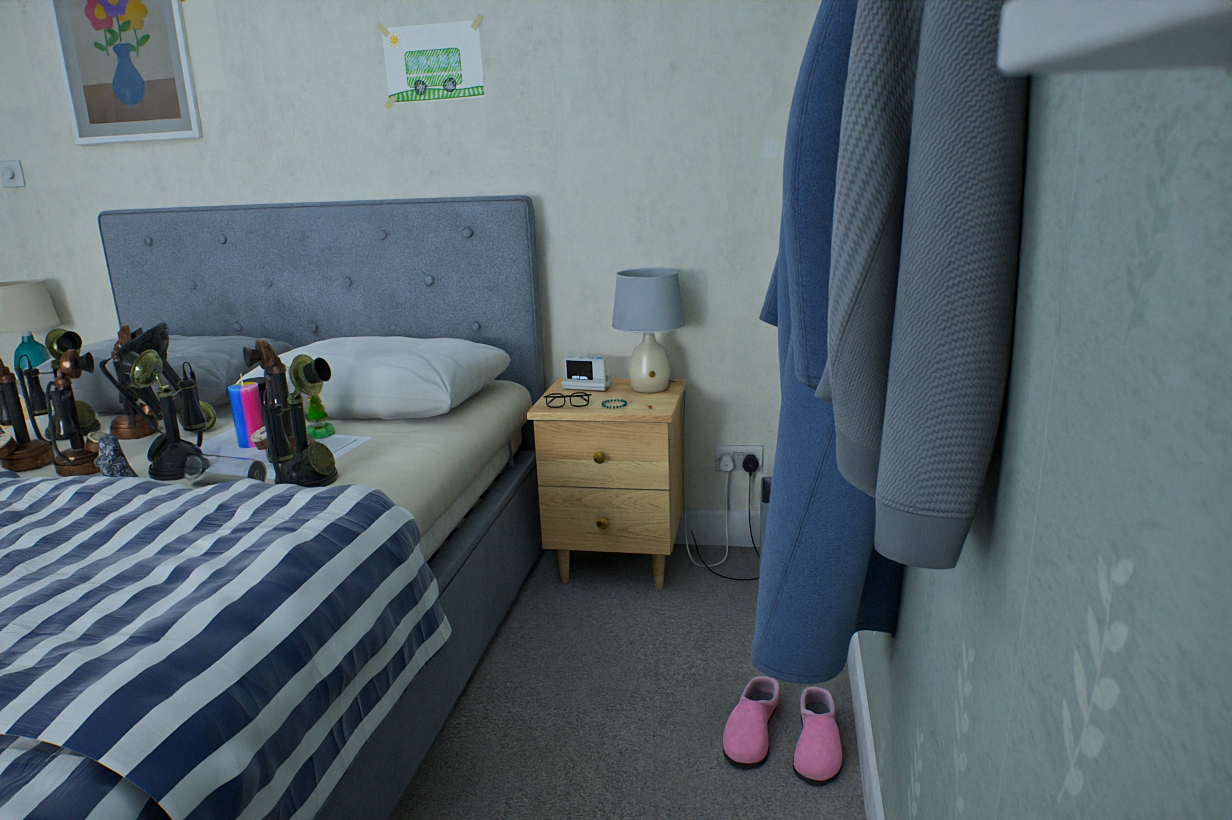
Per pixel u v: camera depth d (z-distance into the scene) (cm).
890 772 145.3
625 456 238.8
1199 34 12.5
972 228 71.5
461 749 191.2
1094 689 54.6
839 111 93.3
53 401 189.9
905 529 79.2
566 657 224.0
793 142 94.8
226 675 113.6
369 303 267.7
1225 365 39.3
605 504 244.4
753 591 252.3
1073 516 59.4
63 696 103.4
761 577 129.3
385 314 267.5
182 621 119.0
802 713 190.2
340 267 266.3
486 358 242.5
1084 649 56.6
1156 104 46.9
